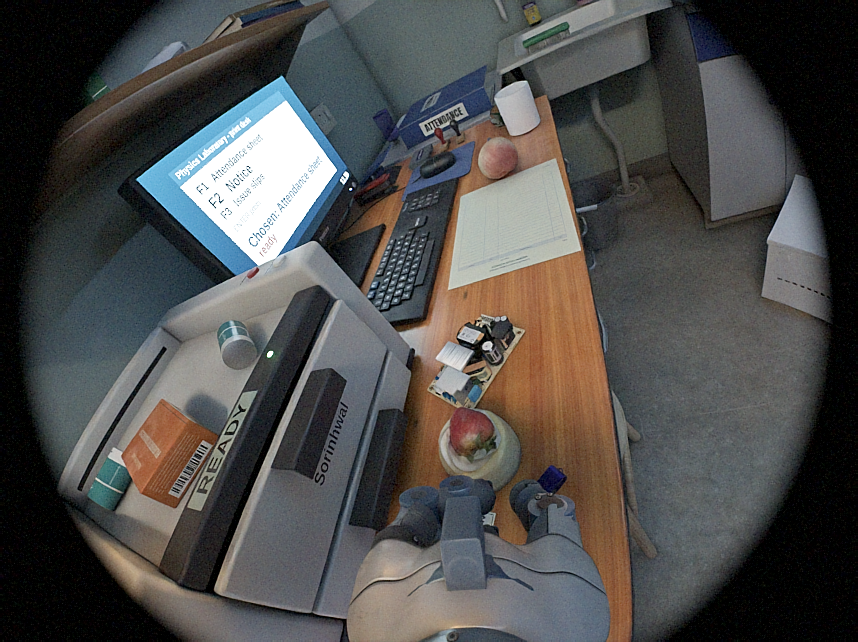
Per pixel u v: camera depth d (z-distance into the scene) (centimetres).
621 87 137.0
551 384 38.1
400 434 38.0
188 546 21.3
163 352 50.8
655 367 106.5
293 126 77.0
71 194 49.1
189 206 52.4
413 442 42.2
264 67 89.2
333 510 31.0
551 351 40.8
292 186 73.2
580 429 33.4
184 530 22.6
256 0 95.3
